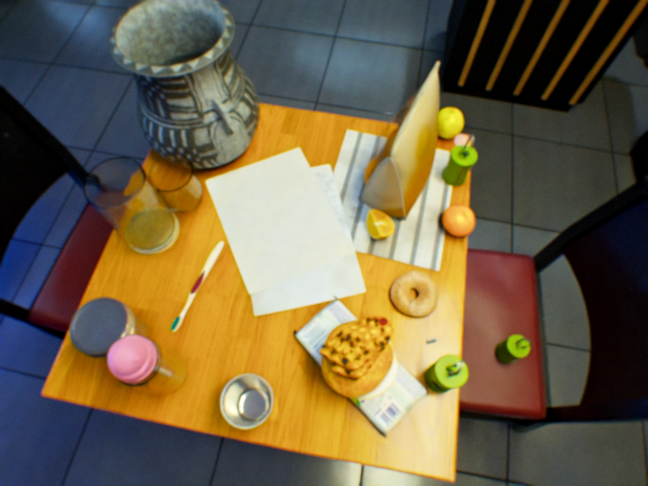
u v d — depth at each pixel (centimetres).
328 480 129.8
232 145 80.7
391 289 76.9
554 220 171.1
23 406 137.6
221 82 72.4
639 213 82.9
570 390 142.2
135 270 79.3
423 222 84.2
